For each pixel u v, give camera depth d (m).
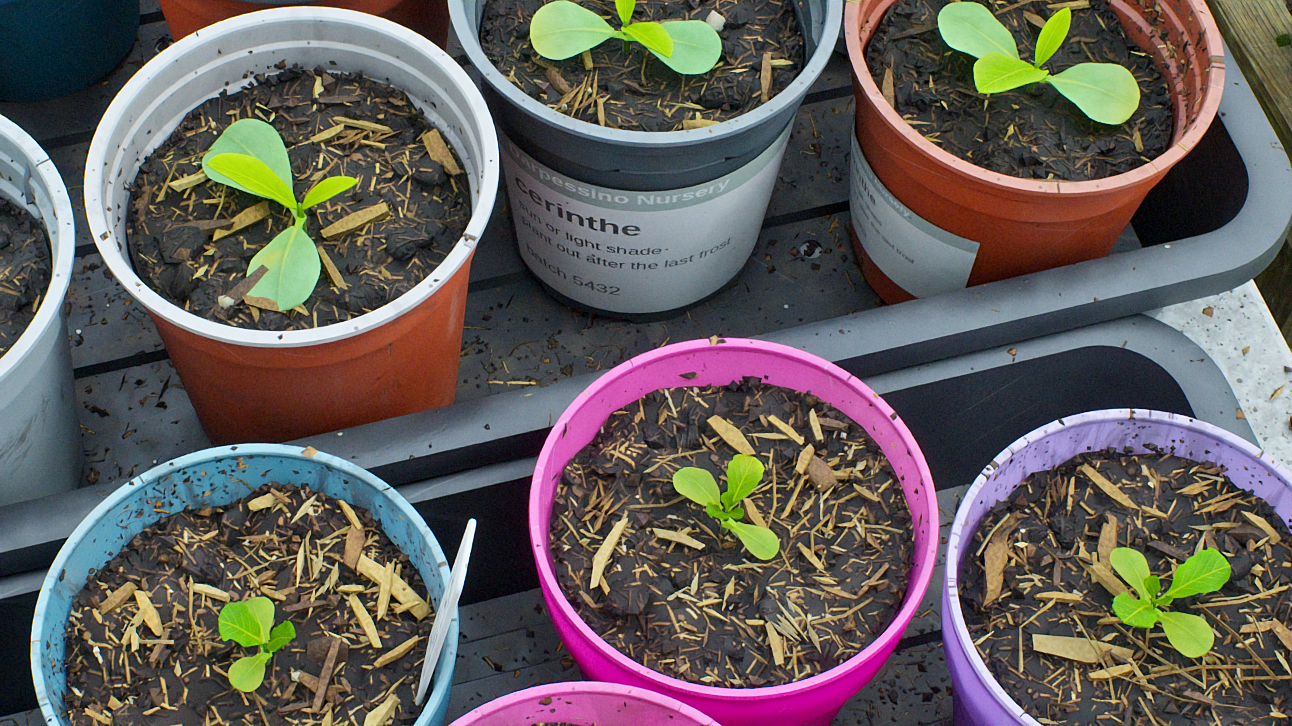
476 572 0.531
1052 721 0.451
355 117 0.520
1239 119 0.557
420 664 0.454
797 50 0.532
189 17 0.544
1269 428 0.574
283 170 0.504
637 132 0.500
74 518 0.489
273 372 0.489
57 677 0.454
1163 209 0.589
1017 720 0.443
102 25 0.600
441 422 0.504
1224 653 0.461
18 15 0.577
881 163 0.539
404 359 0.503
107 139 0.495
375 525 0.472
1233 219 0.541
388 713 0.447
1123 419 0.481
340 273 0.499
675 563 0.472
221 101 0.522
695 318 0.582
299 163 0.512
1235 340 0.588
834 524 0.478
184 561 0.466
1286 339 1.433
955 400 0.535
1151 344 0.533
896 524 0.476
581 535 0.476
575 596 0.463
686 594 0.468
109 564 0.469
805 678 0.456
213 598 0.464
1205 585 0.453
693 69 0.526
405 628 0.456
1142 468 0.483
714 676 0.453
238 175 0.483
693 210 0.534
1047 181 0.531
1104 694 0.458
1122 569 0.464
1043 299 0.526
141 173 0.507
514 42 0.537
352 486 0.473
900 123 0.514
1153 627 0.467
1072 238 0.535
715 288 0.577
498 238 0.594
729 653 0.455
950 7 0.549
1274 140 0.554
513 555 0.531
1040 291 0.527
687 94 0.531
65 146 0.610
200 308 0.489
